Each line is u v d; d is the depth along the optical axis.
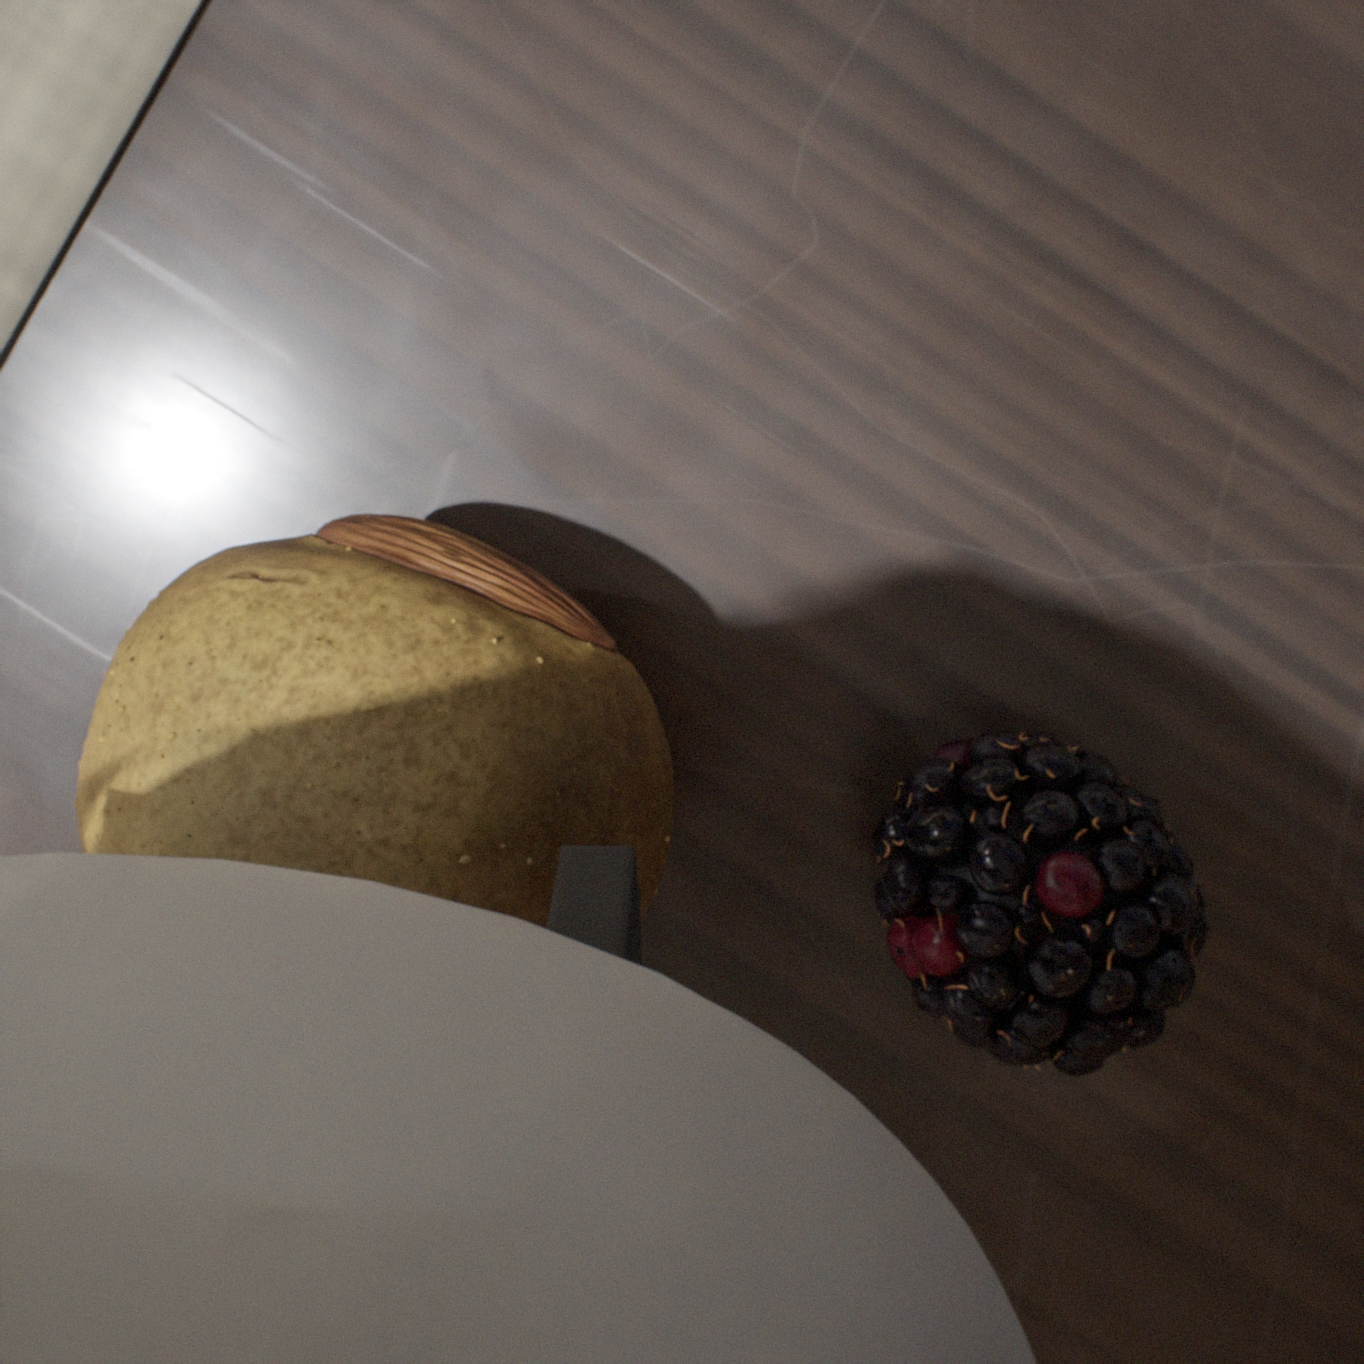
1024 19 0.136
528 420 0.141
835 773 0.145
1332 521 0.141
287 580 0.114
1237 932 0.146
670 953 0.147
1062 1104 0.149
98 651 0.144
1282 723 0.144
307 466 0.142
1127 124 0.137
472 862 0.109
